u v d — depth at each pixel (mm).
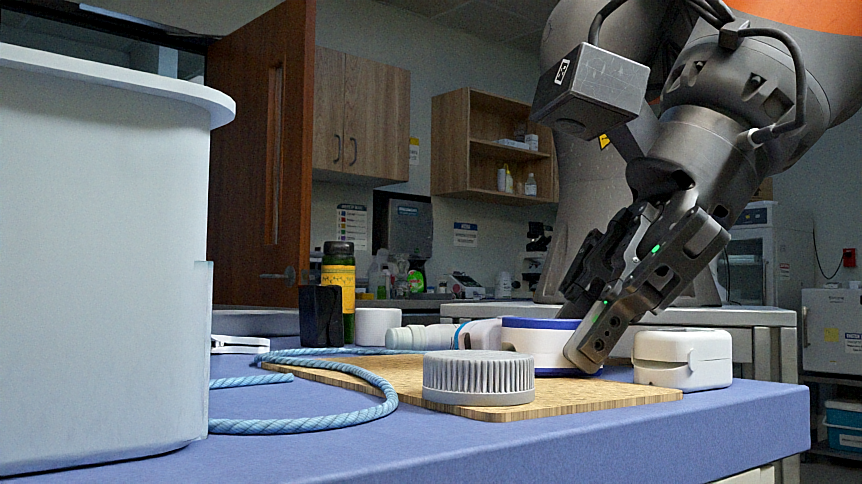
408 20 4240
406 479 220
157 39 3293
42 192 198
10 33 4558
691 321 744
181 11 3335
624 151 451
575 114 432
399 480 219
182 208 224
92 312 205
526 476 256
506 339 409
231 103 237
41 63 192
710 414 342
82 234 204
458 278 4070
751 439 369
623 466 295
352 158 3547
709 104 438
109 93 210
